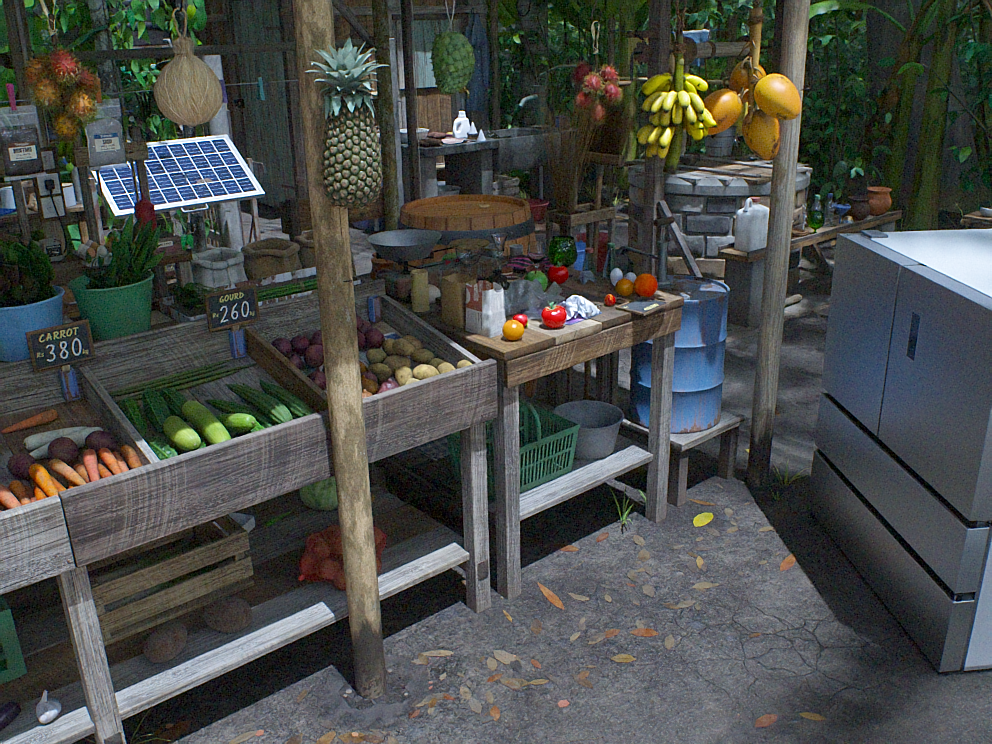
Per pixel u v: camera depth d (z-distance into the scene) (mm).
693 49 5505
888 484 2634
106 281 2352
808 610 2700
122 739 2051
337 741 2243
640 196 5826
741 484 3440
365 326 2672
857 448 2824
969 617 2334
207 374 2431
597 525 3192
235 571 2487
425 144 7080
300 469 2144
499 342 2560
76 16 5729
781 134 2969
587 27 9542
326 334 2031
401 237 3068
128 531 1900
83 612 1914
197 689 2431
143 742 2246
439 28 8595
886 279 2588
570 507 3321
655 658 2515
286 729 2285
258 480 2076
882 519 2736
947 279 2365
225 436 2040
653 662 2499
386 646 2592
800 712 2297
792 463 3605
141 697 2112
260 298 2622
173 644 2209
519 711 2332
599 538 3112
